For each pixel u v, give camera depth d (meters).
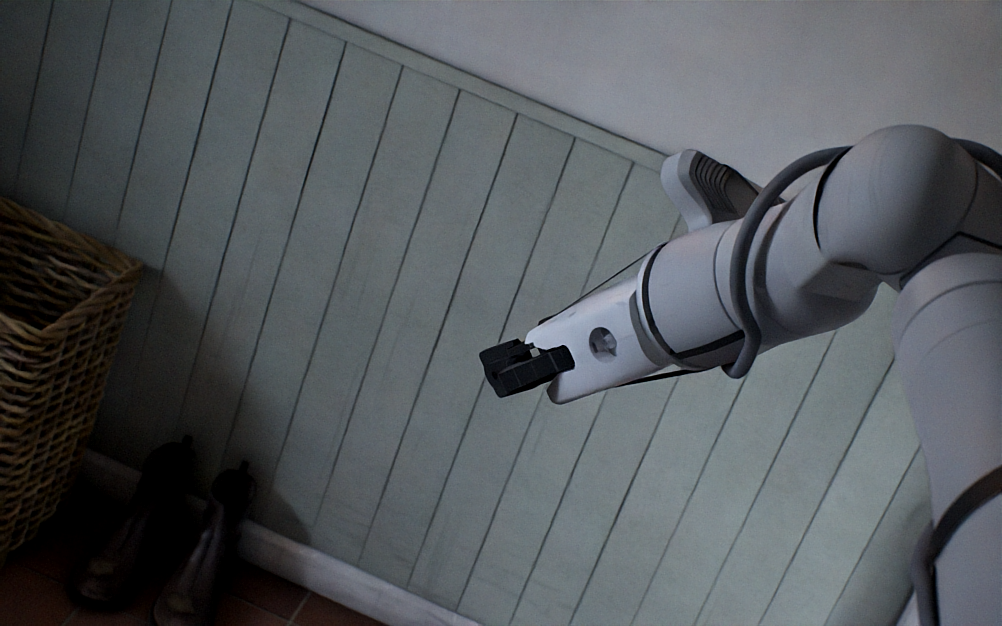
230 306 2.822
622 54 2.485
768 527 2.726
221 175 2.729
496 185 2.612
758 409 2.649
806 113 2.450
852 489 2.661
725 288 0.859
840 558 2.715
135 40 2.673
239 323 2.831
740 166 2.506
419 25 2.548
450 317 2.724
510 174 2.599
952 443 0.637
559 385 0.968
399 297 2.734
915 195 0.744
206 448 2.949
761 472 2.691
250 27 2.613
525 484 2.812
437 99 2.581
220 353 2.864
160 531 2.897
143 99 2.711
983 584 0.571
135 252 2.828
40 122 2.776
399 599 2.957
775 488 2.695
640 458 2.736
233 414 2.906
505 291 2.680
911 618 2.554
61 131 2.773
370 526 2.926
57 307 2.859
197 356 2.879
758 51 2.432
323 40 2.591
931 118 2.406
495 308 2.697
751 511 2.722
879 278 0.794
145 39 2.668
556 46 2.506
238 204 2.744
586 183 2.573
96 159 2.776
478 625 2.947
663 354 0.916
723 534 2.753
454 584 2.928
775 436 2.659
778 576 2.757
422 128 2.607
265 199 2.725
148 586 2.864
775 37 2.418
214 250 2.787
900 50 2.380
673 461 2.723
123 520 2.847
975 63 2.360
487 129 2.580
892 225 0.750
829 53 2.407
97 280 2.820
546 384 2.729
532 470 2.798
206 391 2.902
